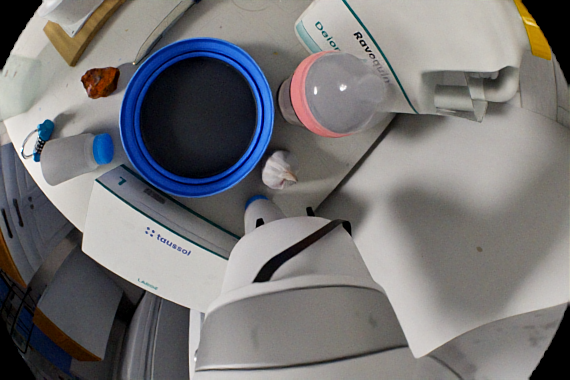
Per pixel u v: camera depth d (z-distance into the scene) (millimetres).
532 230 55
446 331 90
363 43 125
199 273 201
